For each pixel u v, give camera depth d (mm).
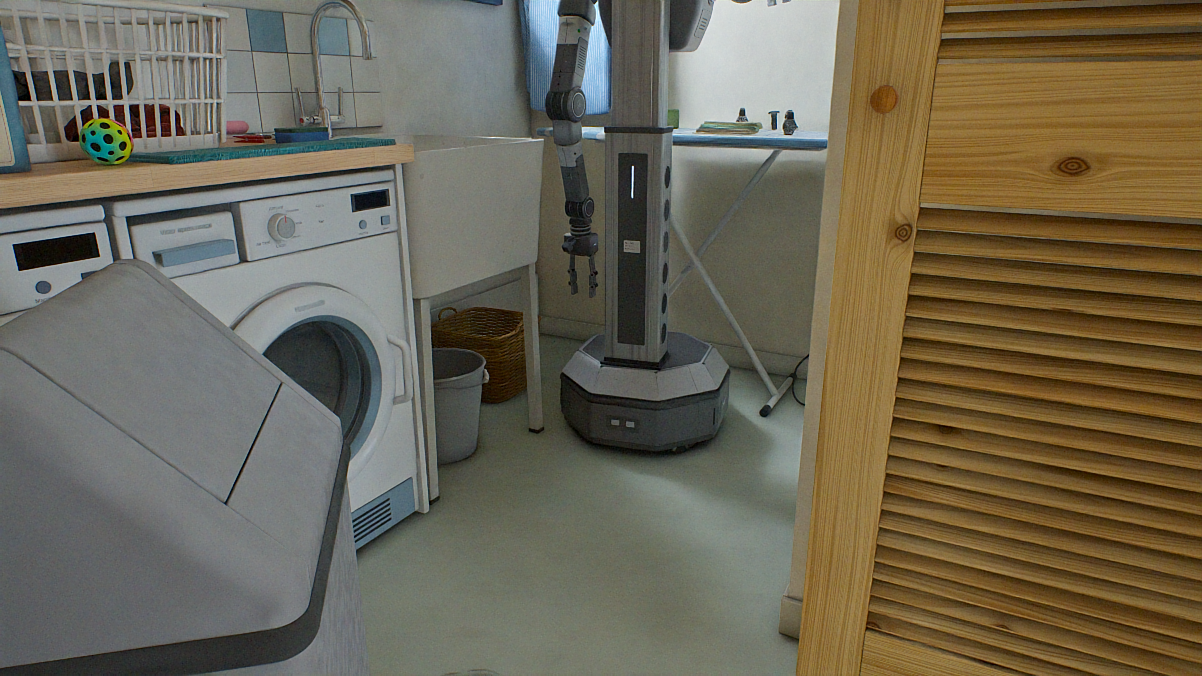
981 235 1003
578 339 3262
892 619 1202
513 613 1562
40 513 512
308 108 2146
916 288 1039
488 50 2800
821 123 2560
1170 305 925
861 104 1000
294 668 595
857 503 1155
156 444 569
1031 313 996
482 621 1538
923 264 1030
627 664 1424
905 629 1189
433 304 2745
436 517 1911
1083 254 944
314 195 1488
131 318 674
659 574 1688
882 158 1006
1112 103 880
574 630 1513
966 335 1030
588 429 2224
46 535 518
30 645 538
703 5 2009
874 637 1205
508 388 2624
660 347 2183
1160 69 852
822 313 1301
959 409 1072
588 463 2188
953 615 1139
